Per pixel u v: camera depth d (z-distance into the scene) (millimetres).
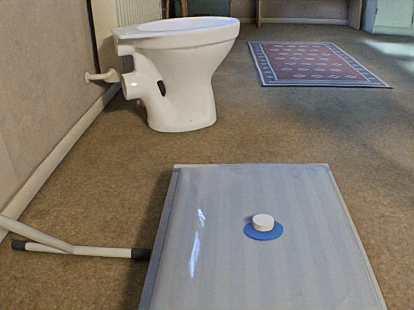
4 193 885
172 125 1372
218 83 1904
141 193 1028
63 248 742
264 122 1433
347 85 1809
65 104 1269
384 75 1996
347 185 1017
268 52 2493
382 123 1392
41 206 981
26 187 980
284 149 1227
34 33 1023
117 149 1277
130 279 741
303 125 1395
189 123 1377
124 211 955
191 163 1169
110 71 1488
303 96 1688
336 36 3088
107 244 840
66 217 935
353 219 881
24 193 968
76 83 1362
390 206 915
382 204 926
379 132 1319
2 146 879
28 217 936
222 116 1502
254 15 3774
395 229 832
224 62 2296
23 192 963
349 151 1196
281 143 1267
